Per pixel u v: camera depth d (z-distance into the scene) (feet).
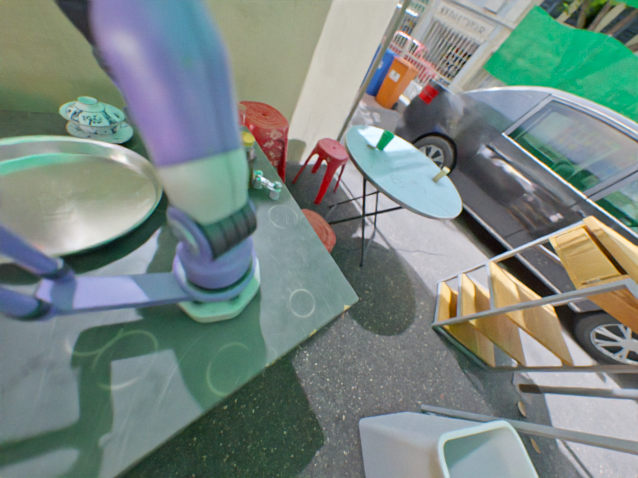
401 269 5.461
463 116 7.245
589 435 1.905
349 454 2.793
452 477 2.646
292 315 1.284
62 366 0.813
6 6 2.012
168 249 1.232
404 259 5.761
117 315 0.966
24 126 1.343
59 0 0.665
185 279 0.876
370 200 6.943
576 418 4.724
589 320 6.268
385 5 4.004
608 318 5.958
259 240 1.519
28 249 0.590
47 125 1.411
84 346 0.867
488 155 6.939
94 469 0.707
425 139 8.355
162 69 0.325
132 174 1.426
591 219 3.294
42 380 0.775
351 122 10.926
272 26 3.309
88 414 0.769
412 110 8.678
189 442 2.318
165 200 1.417
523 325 3.547
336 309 1.426
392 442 2.376
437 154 8.349
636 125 5.190
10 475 0.645
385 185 2.856
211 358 1.006
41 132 1.363
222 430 2.471
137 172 1.451
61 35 2.313
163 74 0.330
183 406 0.875
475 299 4.599
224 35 3.068
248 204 0.690
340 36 4.026
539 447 3.939
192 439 2.340
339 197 6.341
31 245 0.601
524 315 3.741
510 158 6.570
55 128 1.420
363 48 4.477
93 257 1.065
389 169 3.244
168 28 0.306
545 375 5.172
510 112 6.452
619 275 2.535
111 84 2.865
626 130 5.242
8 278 0.900
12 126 1.312
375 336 3.997
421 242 6.610
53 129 1.410
